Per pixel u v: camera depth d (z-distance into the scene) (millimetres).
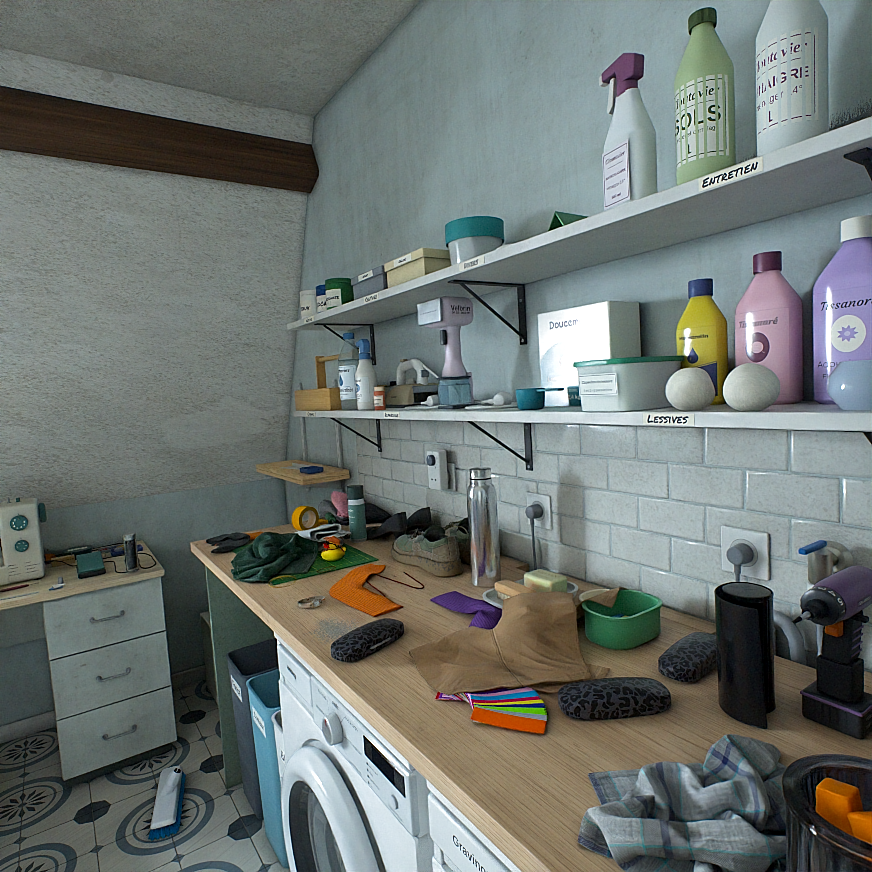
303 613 1270
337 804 999
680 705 833
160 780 2048
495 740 777
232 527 2935
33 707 2491
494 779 701
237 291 2507
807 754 712
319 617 1241
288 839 1232
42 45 1788
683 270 1085
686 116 836
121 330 2332
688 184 801
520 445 1504
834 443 902
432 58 1662
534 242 1054
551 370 1228
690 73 825
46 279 2120
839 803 415
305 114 2330
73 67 1897
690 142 834
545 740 771
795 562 968
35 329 2172
